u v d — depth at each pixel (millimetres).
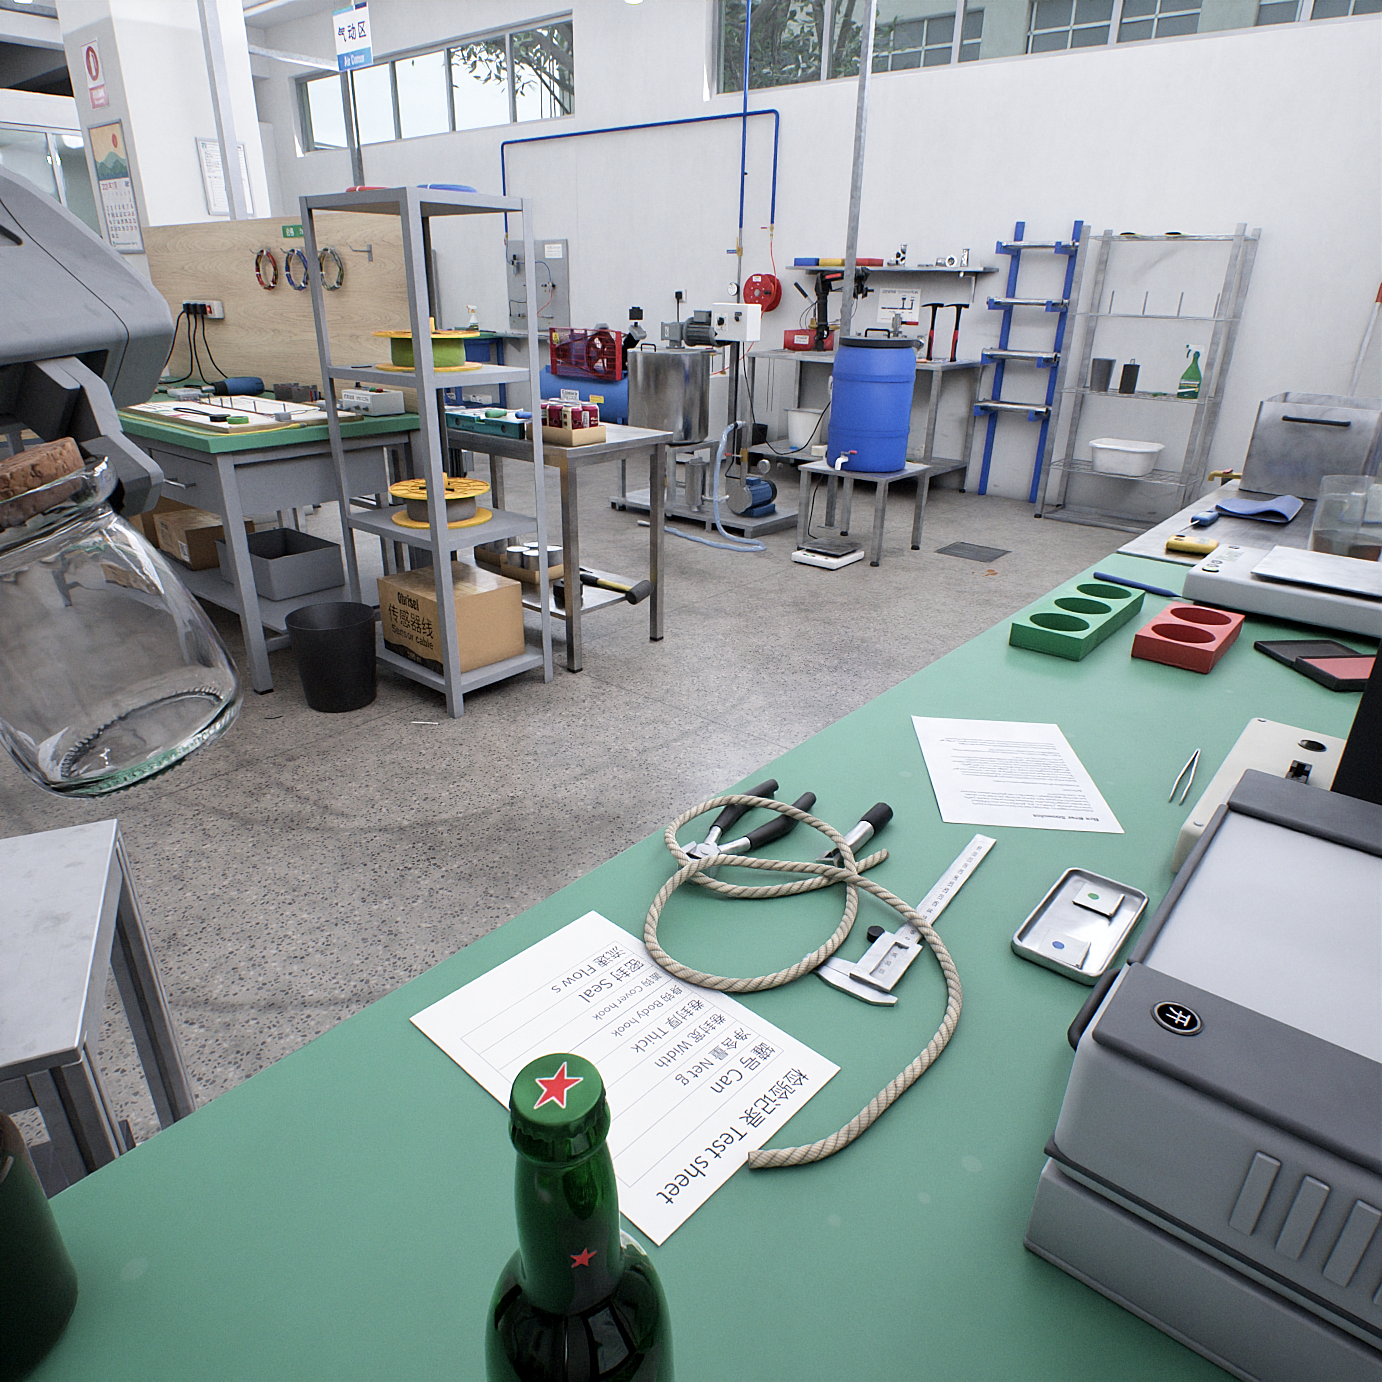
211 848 2135
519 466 6666
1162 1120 361
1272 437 2065
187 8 4061
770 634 3521
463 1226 433
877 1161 469
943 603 3909
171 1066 1176
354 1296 401
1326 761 776
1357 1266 328
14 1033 761
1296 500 1926
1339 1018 385
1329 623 1197
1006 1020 562
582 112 7150
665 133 6737
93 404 264
